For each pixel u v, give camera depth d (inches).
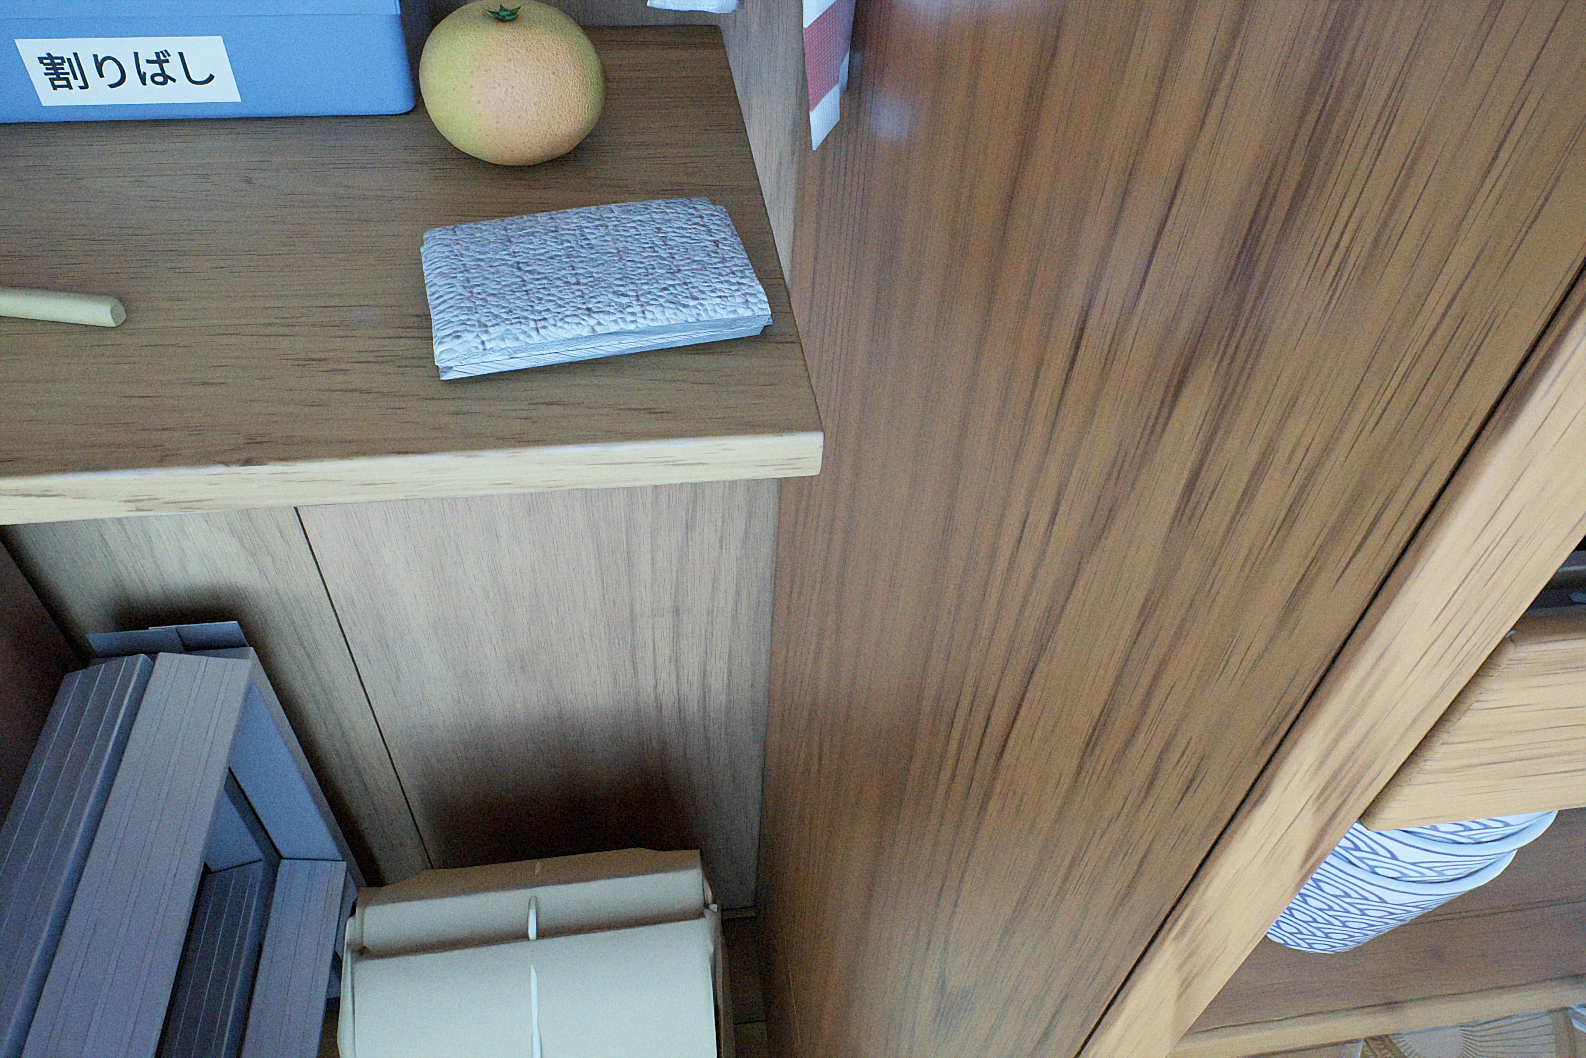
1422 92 4.51
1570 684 5.46
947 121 11.10
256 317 12.43
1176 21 6.46
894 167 13.38
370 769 34.25
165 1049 29.22
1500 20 4.08
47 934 20.84
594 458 11.18
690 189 15.10
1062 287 8.44
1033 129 8.81
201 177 14.73
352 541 27.33
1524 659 5.22
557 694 32.89
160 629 26.38
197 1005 29.91
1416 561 4.74
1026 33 8.82
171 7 14.70
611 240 12.93
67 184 14.44
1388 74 4.71
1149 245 6.99
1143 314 7.14
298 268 13.21
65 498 10.58
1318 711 5.52
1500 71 4.10
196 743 24.42
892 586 15.02
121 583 27.22
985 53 9.83
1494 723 5.63
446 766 34.71
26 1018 19.86
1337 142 5.08
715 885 42.92
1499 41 4.09
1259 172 5.72
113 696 24.89
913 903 14.99
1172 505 6.92
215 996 29.98
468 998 26.81
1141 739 7.58
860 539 17.03
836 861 21.55
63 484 10.46
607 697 33.34
